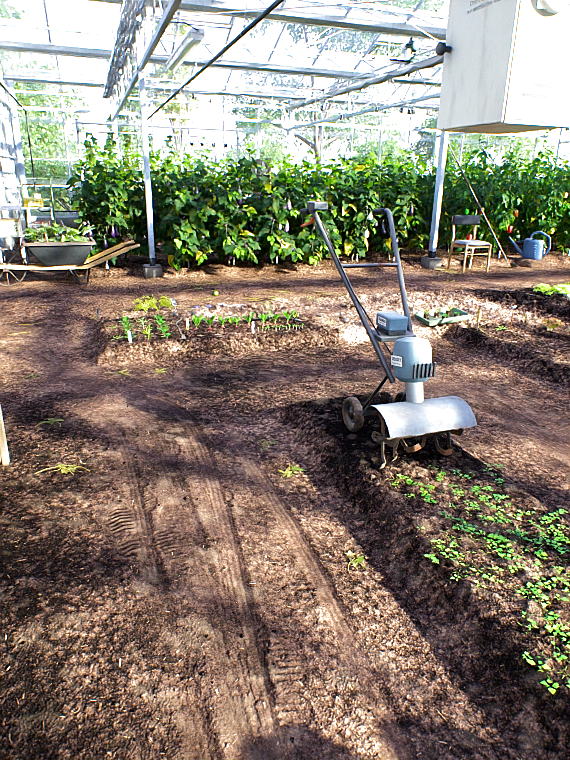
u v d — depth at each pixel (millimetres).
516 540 1788
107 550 1858
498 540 1786
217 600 1647
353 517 2061
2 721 1270
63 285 6296
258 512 2086
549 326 4375
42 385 3296
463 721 1291
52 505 2103
